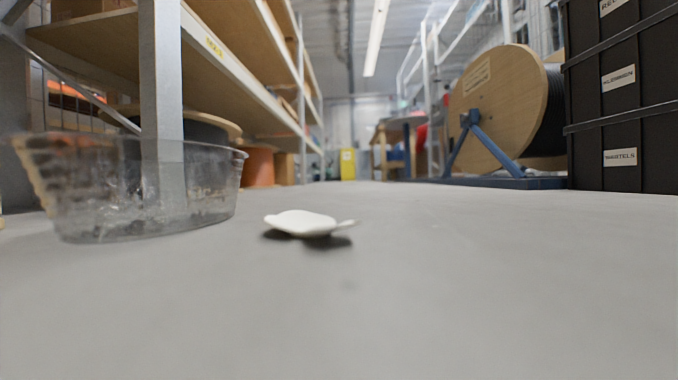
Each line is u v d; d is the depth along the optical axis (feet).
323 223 0.684
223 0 3.612
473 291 0.284
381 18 9.801
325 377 0.167
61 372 0.171
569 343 0.185
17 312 0.257
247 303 0.278
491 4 4.722
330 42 15.312
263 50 5.148
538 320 0.219
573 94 1.636
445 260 0.396
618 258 0.357
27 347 0.198
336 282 0.331
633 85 1.262
